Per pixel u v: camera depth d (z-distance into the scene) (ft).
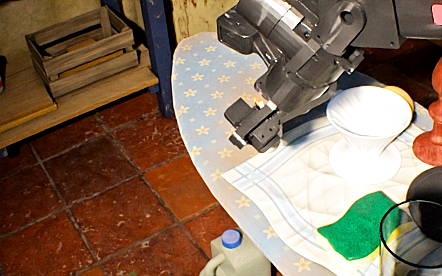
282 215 2.661
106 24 8.109
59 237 6.547
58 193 7.093
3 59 8.245
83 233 6.574
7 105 7.189
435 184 2.686
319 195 2.737
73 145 7.744
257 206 2.718
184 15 7.861
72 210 6.851
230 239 5.107
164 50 7.397
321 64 1.801
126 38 7.493
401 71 8.439
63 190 7.115
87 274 6.129
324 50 1.796
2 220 6.799
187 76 3.547
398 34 1.605
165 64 7.519
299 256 2.484
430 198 2.626
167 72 7.602
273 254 2.521
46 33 7.749
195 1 7.819
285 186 2.798
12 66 8.119
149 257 6.254
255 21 1.844
